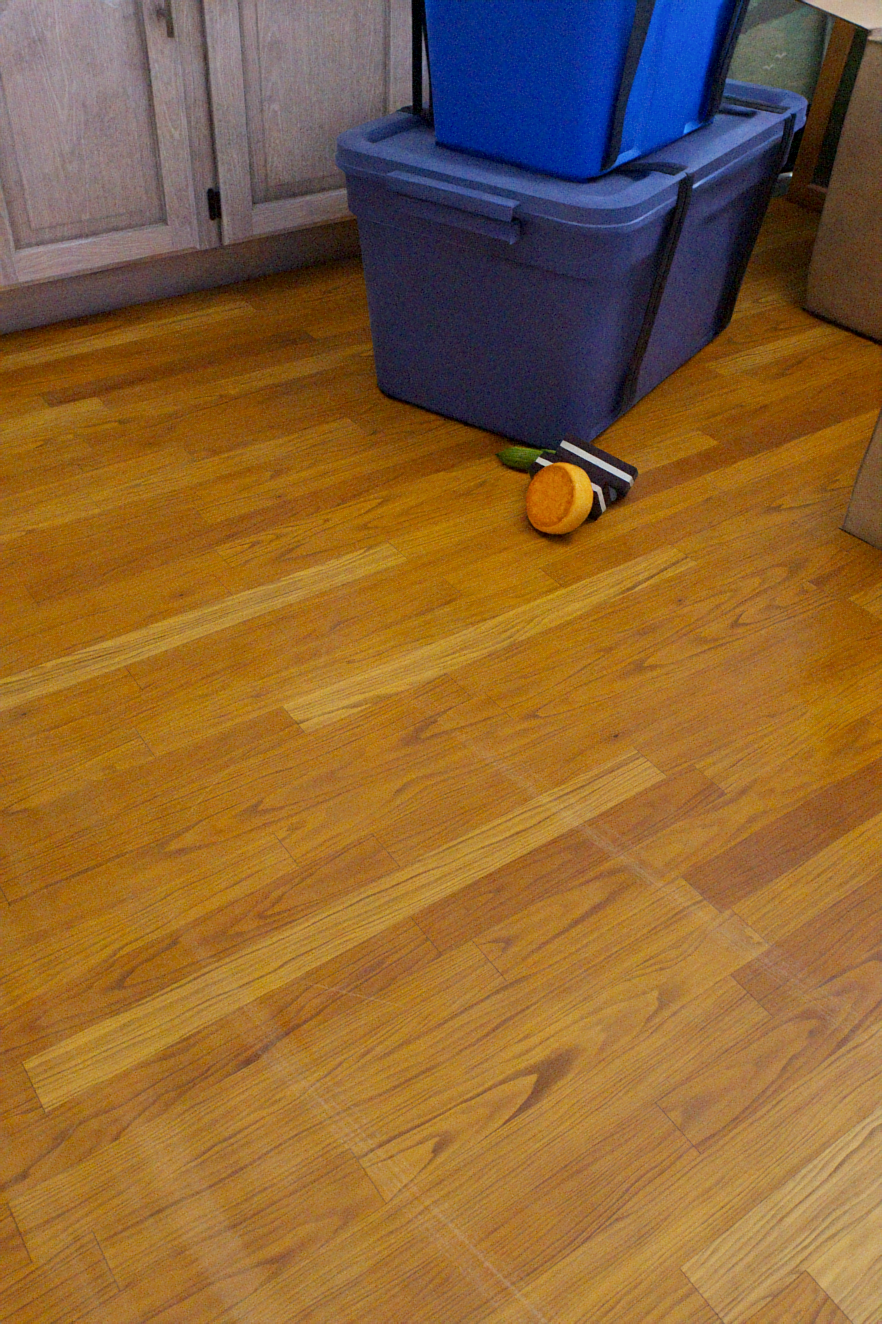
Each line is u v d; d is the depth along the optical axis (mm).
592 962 1123
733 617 1552
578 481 1626
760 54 2657
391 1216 930
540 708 1401
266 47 2040
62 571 1584
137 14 1897
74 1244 905
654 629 1527
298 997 1083
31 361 2063
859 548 1689
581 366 1741
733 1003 1092
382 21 2147
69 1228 915
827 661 1487
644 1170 966
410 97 2256
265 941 1130
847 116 2098
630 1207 942
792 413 2003
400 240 1776
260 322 2218
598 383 1795
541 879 1199
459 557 1639
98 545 1634
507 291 1718
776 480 1829
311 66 2107
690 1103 1013
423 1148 974
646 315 1799
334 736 1352
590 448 1733
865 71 2042
